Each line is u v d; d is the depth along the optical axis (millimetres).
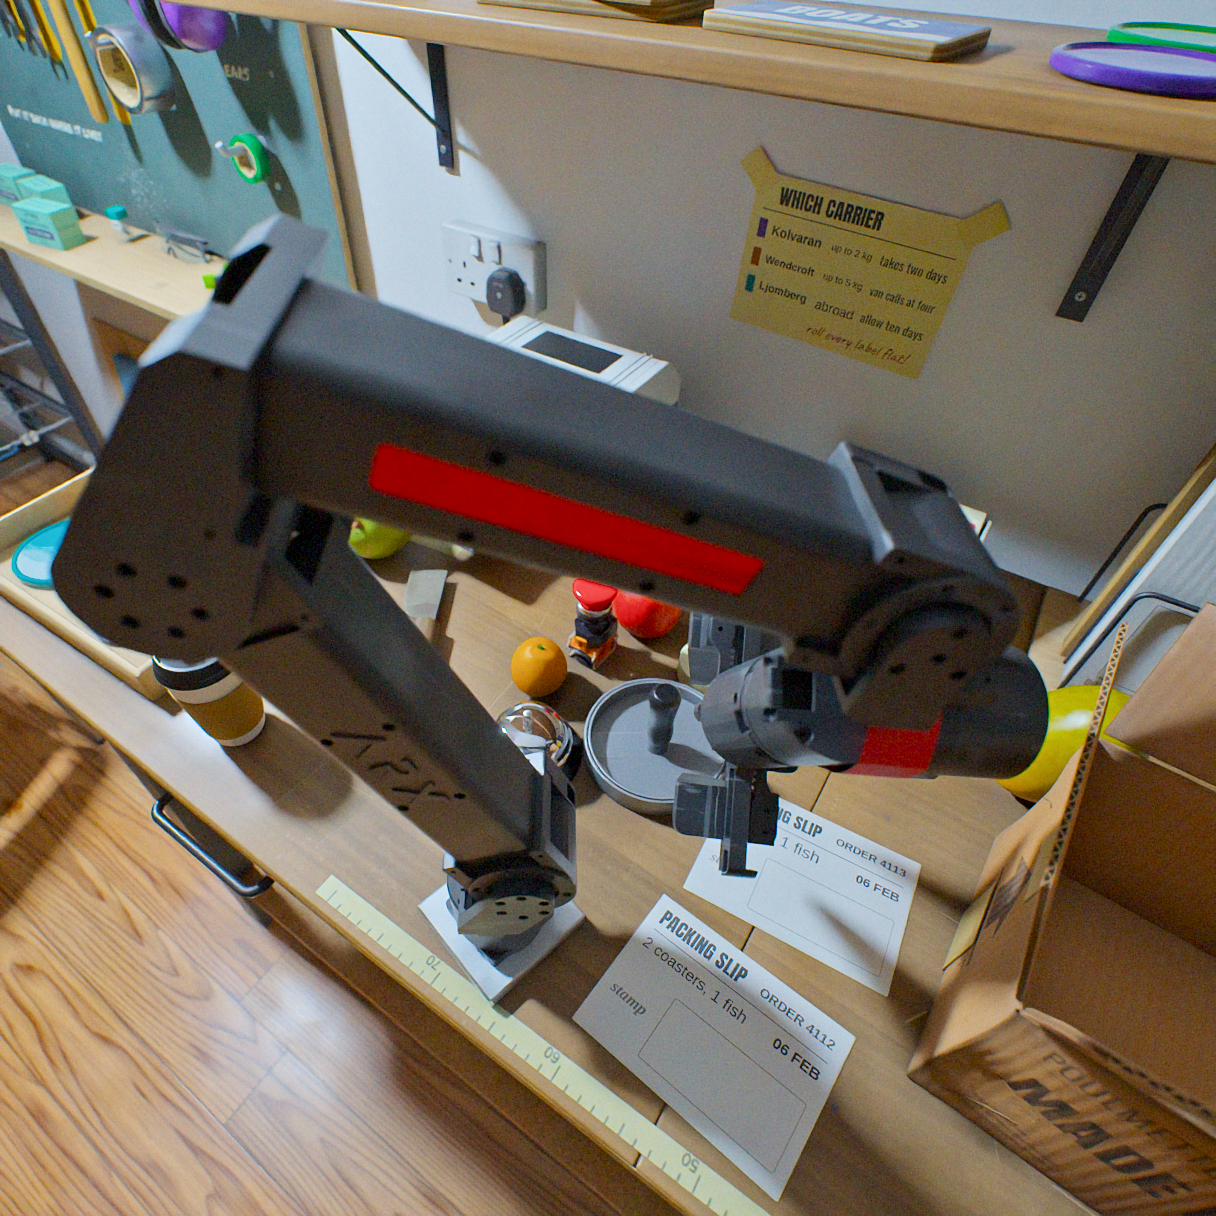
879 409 760
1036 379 659
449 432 193
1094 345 618
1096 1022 459
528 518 215
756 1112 426
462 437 194
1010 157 575
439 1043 1060
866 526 234
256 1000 1276
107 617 219
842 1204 398
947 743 296
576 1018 460
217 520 192
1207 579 525
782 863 534
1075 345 626
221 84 967
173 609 217
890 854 539
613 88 715
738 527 217
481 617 701
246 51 909
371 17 537
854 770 305
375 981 1118
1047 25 506
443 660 332
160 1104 1166
